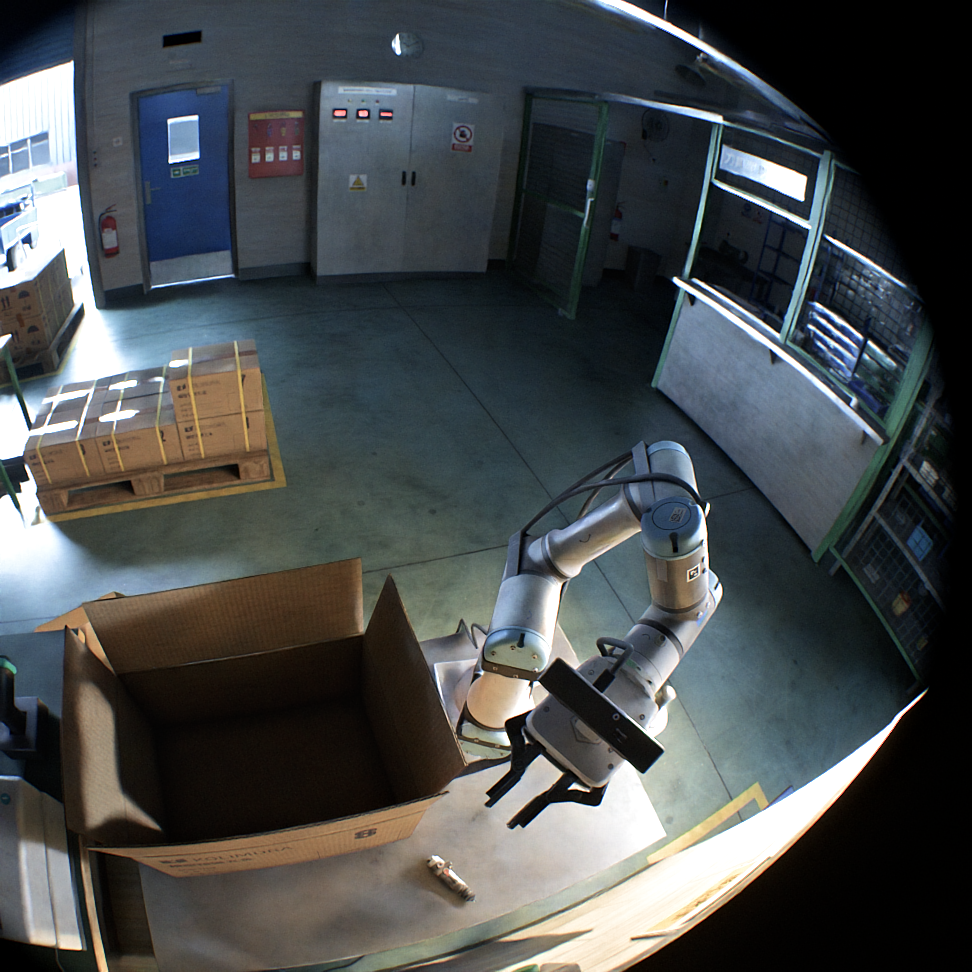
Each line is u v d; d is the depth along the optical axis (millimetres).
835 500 2039
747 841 590
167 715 822
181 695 788
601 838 711
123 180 3629
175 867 571
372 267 4599
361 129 3652
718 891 394
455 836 735
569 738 399
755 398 2561
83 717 553
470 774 824
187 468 2356
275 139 3830
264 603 712
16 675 811
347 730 880
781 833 466
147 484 2347
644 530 417
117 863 1036
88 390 2453
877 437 1595
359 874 680
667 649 424
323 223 4188
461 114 3705
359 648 825
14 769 667
